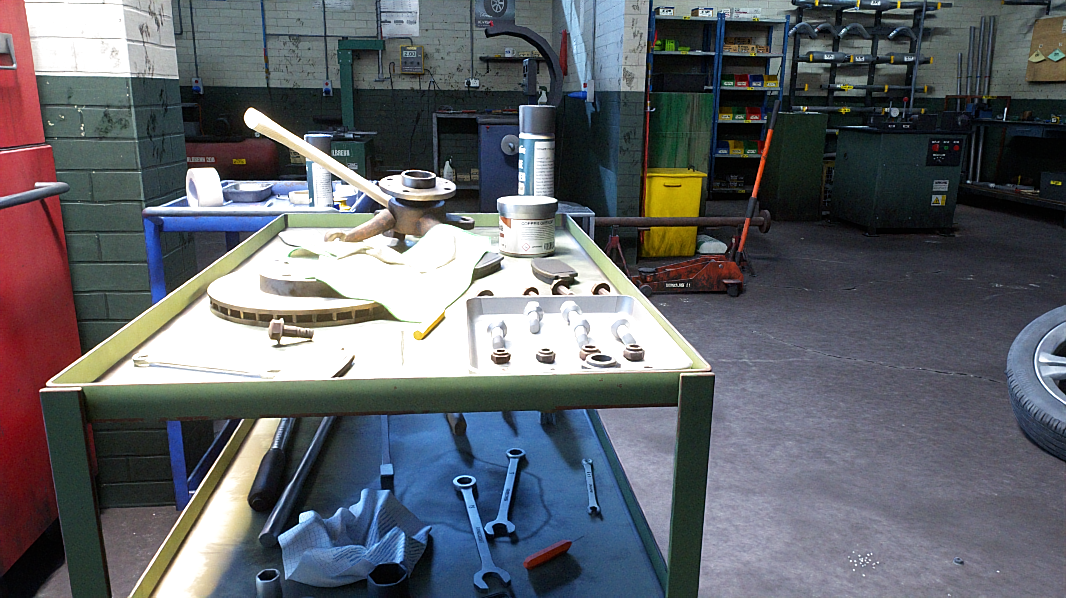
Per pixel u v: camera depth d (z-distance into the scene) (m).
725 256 4.934
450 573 0.839
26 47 1.664
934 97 8.727
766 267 5.092
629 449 2.446
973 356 3.385
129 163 1.839
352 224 1.453
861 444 2.507
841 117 8.672
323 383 0.616
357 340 0.810
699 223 4.777
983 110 7.985
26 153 1.640
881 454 2.438
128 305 1.924
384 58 7.996
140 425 2.006
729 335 3.629
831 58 8.115
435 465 1.082
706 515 2.067
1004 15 8.494
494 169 6.029
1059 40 7.643
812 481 2.260
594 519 0.950
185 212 1.564
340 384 0.618
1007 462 2.397
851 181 6.562
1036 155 8.053
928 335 3.677
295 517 0.945
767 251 5.621
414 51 7.929
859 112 8.679
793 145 6.830
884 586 1.778
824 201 7.149
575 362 0.745
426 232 1.202
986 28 8.588
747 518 2.056
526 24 8.059
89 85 1.786
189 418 0.612
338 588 0.811
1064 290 4.596
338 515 0.891
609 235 4.791
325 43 7.878
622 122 4.849
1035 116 7.668
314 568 0.809
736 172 8.705
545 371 0.650
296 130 8.085
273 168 7.740
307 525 0.834
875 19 8.403
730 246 4.896
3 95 1.576
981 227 6.832
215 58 7.824
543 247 1.230
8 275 1.569
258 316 0.850
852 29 8.255
